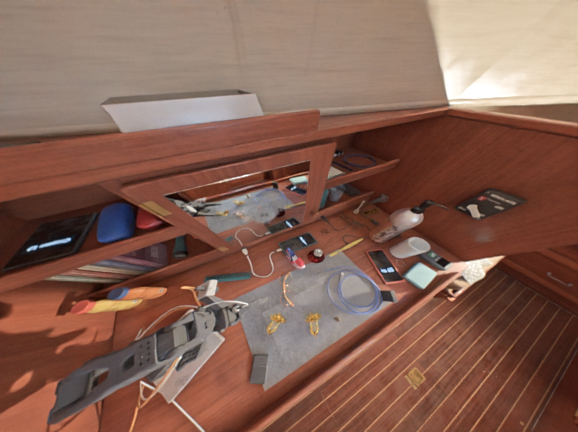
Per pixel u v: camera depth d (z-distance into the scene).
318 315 0.420
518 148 0.318
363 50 0.230
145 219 0.324
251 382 0.325
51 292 0.340
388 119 0.303
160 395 0.322
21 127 0.222
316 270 0.511
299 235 0.607
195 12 0.164
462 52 0.266
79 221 0.357
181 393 0.323
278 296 0.455
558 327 0.957
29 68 0.173
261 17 0.178
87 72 0.186
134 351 0.211
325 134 0.264
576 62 0.314
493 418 0.716
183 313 0.428
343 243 0.587
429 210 0.537
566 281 0.946
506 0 0.214
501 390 0.777
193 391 0.325
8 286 0.259
